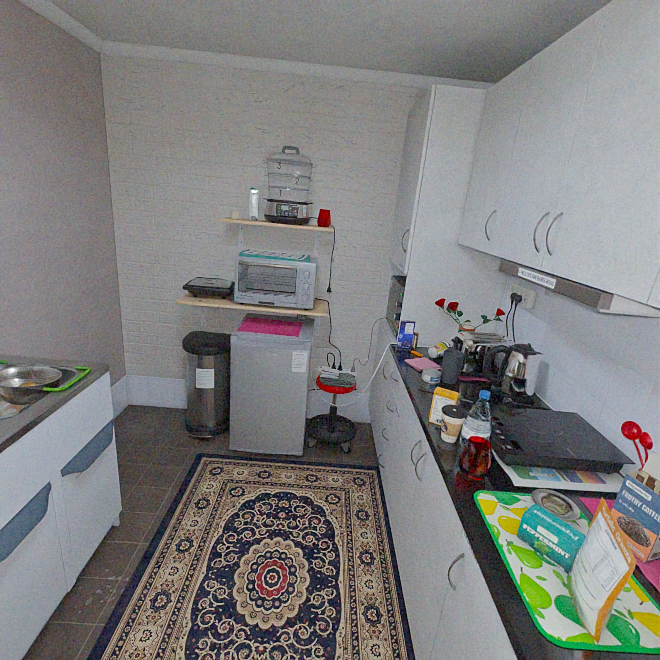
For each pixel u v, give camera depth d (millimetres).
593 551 755
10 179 1743
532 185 1352
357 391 3022
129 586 1660
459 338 1883
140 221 2612
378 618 1628
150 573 1723
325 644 1513
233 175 2526
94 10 1861
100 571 1718
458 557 1037
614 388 1310
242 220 2385
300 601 1666
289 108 2406
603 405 1353
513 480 1154
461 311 2086
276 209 2359
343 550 1930
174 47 2248
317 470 2487
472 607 961
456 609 1055
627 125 935
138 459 2440
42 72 1876
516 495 1093
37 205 1917
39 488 1320
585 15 1484
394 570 1851
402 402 1894
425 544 1362
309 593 1704
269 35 1952
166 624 1528
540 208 1288
